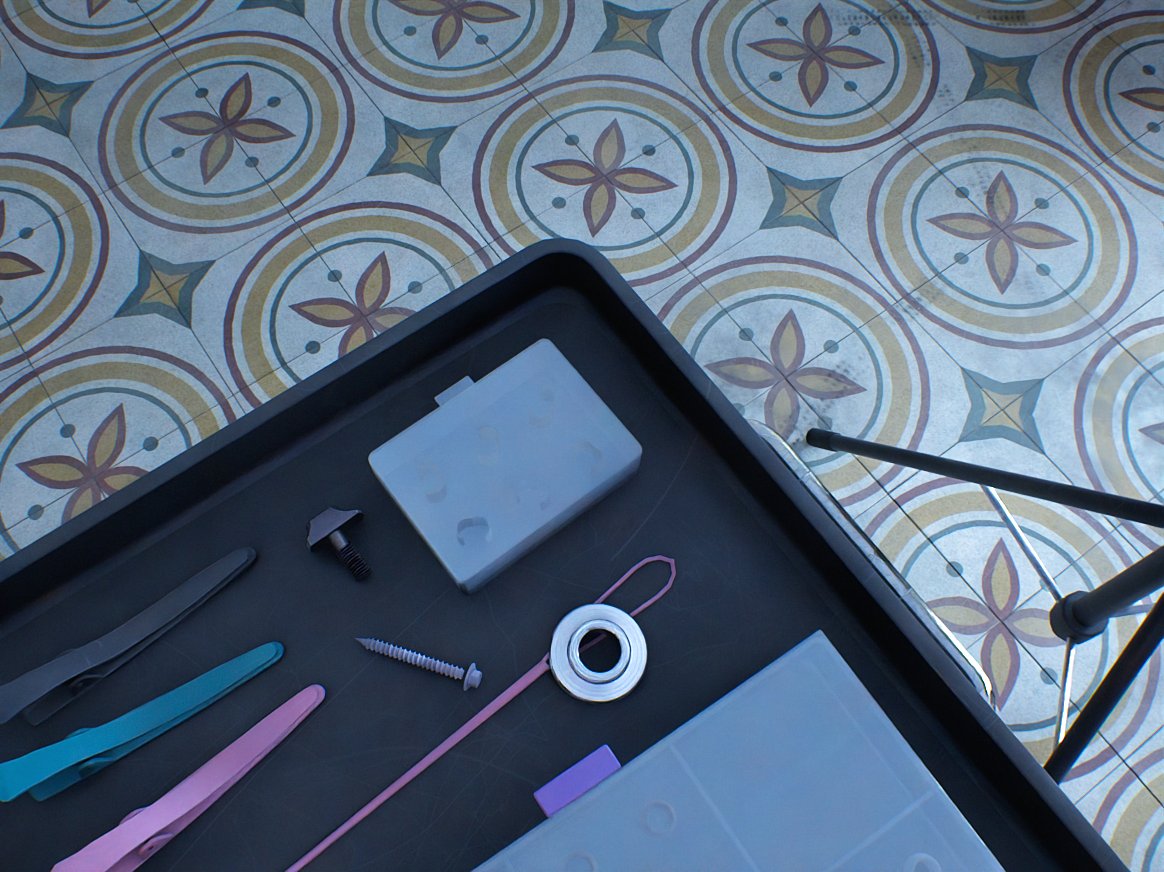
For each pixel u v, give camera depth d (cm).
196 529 46.2
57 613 44.7
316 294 146.5
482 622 44.5
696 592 45.1
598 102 160.2
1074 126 158.3
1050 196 153.1
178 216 151.9
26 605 44.5
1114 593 96.9
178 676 43.6
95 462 136.3
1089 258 148.7
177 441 137.5
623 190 153.5
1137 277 147.4
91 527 43.1
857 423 138.3
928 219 151.4
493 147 156.7
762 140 157.2
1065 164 155.4
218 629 44.4
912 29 166.1
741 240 150.1
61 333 144.1
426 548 45.9
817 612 44.7
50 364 142.2
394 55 164.0
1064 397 139.9
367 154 156.3
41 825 41.2
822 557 44.0
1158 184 154.0
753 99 160.3
